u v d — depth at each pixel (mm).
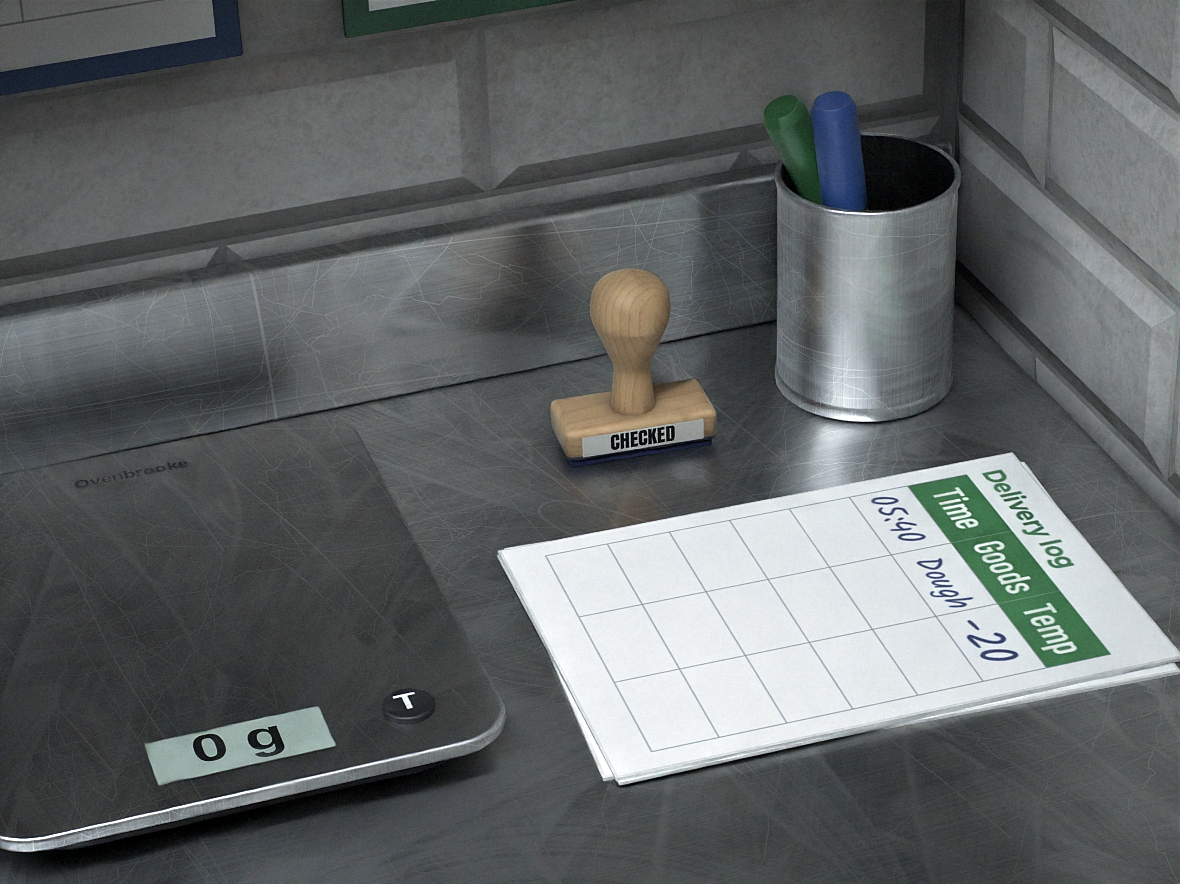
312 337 1183
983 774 982
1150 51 1070
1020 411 1186
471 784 986
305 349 1184
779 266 1178
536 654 1050
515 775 990
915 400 1181
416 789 985
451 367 1212
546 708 1022
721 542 1102
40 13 1071
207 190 1153
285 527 1087
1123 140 1105
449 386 1217
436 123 1173
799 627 1053
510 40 1168
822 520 1113
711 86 1208
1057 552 1089
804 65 1218
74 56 1084
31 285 1151
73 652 1021
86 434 1169
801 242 1153
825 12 1209
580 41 1177
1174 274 1087
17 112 1114
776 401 1199
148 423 1176
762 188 1221
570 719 1016
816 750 996
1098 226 1142
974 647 1039
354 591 1049
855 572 1082
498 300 1204
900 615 1057
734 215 1222
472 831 964
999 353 1227
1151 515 1116
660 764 986
